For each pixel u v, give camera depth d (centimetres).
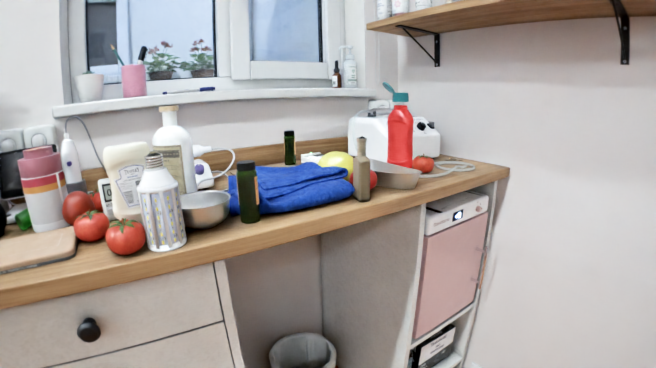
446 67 102.9
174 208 41.6
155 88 87.3
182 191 53.6
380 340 94.2
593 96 65.2
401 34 106.9
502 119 89.3
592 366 70.3
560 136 74.9
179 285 45.7
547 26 71.2
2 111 56.8
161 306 44.6
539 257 84.7
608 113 62.8
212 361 51.3
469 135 100.5
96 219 42.9
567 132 73.0
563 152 74.9
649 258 57.4
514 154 87.9
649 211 57.0
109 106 69.7
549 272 82.2
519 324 92.0
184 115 83.5
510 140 88.3
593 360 70.2
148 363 44.7
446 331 105.5
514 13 68.5
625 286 62.9
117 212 42.8
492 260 99.4
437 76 106.9
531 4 59.6
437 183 73.2
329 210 57.3
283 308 115.9
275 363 91.0
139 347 43.5
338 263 108.0
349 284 104.3
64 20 65.1
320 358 104.8
